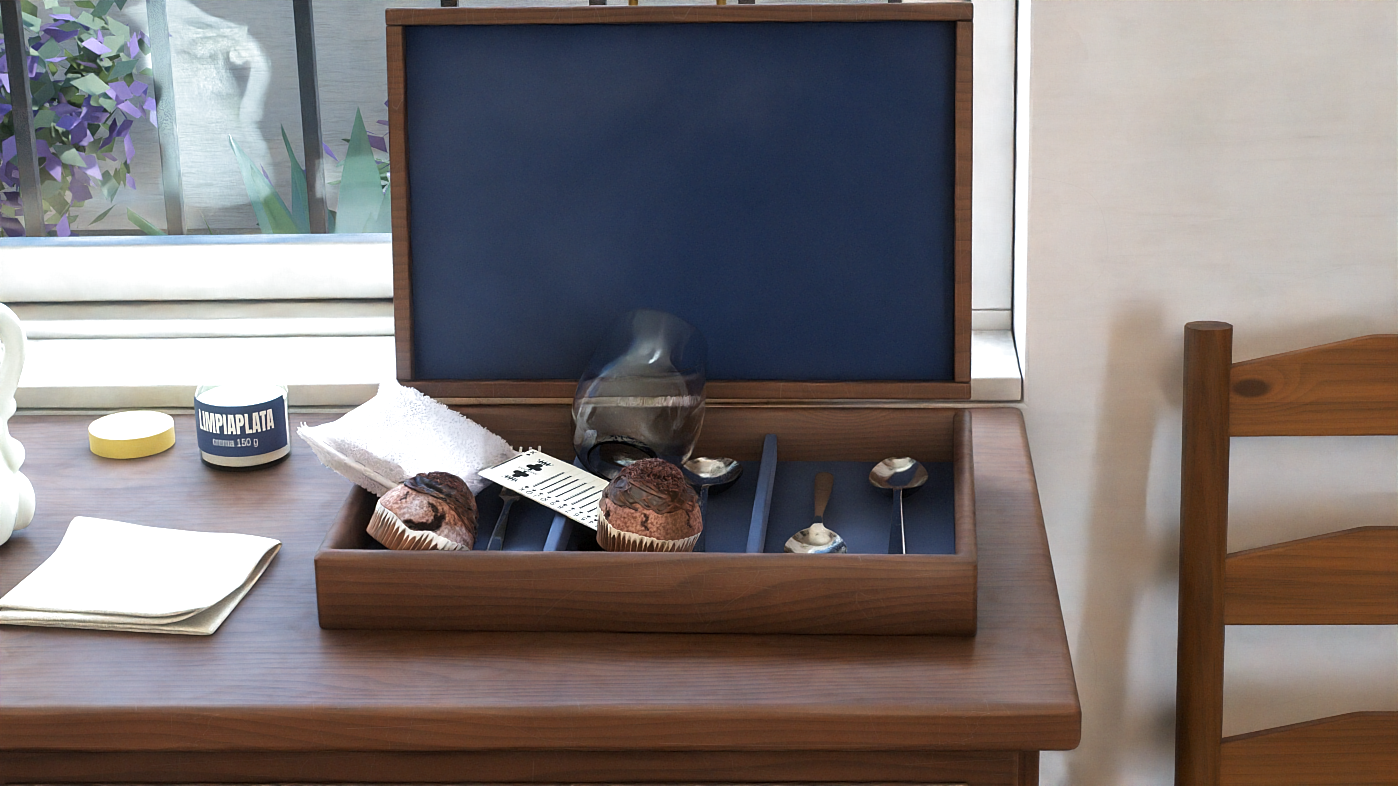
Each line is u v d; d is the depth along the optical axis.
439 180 1.866
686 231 1.857
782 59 1.832
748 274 1.858
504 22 1.833
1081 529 2.030
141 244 2.154
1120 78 1.915
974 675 1.560
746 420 1.851
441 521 1.640
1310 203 1.938
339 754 1.575
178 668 1.597
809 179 1.844
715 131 1.844
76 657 1.615
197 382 2.029
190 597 1.672
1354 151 1.924
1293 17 1.894
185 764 1.582
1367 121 1.916
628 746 1.540
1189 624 1.943
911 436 1.845
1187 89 1.915
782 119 1.839
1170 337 1.977
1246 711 2.073
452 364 1.886
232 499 1.854
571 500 1.731
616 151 1.852
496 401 2.018
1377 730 1.960
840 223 1.847
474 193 1.865
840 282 1.854
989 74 2.035
